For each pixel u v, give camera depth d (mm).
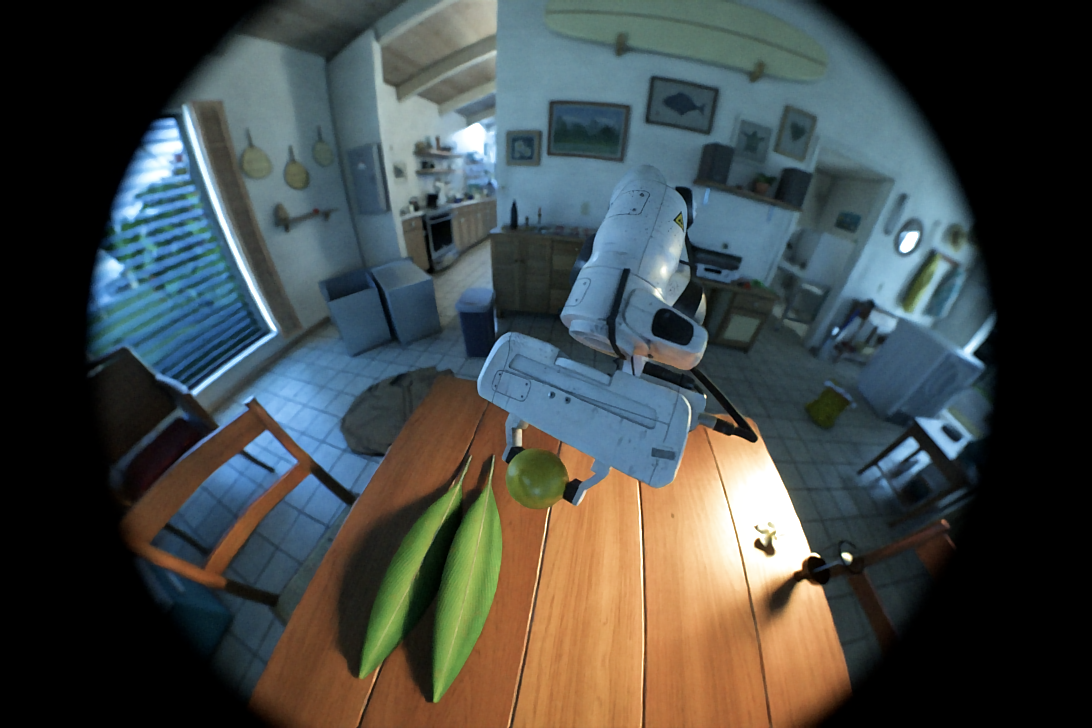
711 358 2143
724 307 2077
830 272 2116
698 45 1084
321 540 547
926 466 899
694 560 354
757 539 367
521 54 1385
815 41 795
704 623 272
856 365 2213
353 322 1814
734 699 181
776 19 802
